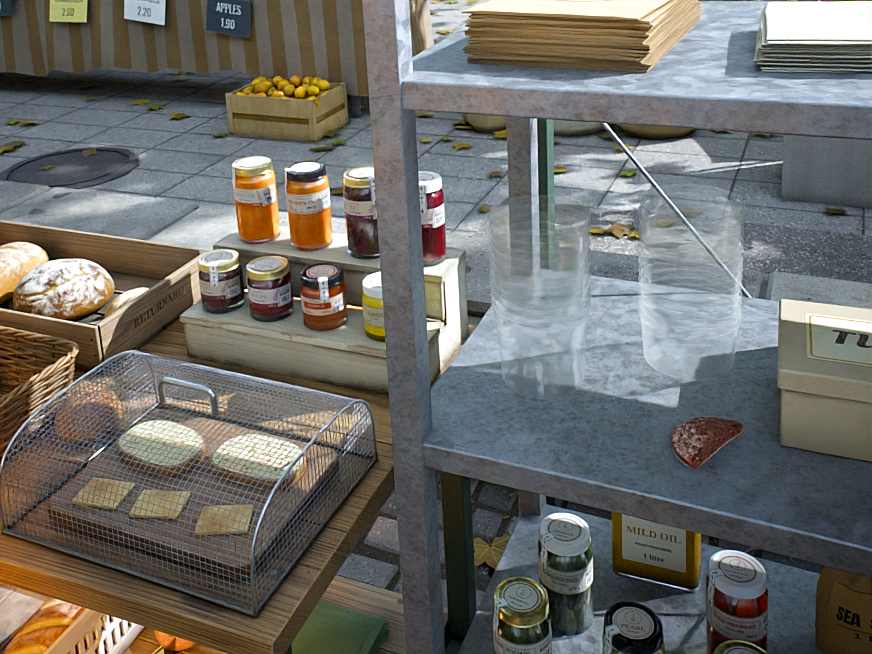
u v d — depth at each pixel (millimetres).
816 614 1288
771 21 958
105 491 1132
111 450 1313
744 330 1248
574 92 874
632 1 983
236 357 1537
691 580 1374
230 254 1566
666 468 997
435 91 930
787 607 1351
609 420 1078
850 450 999
